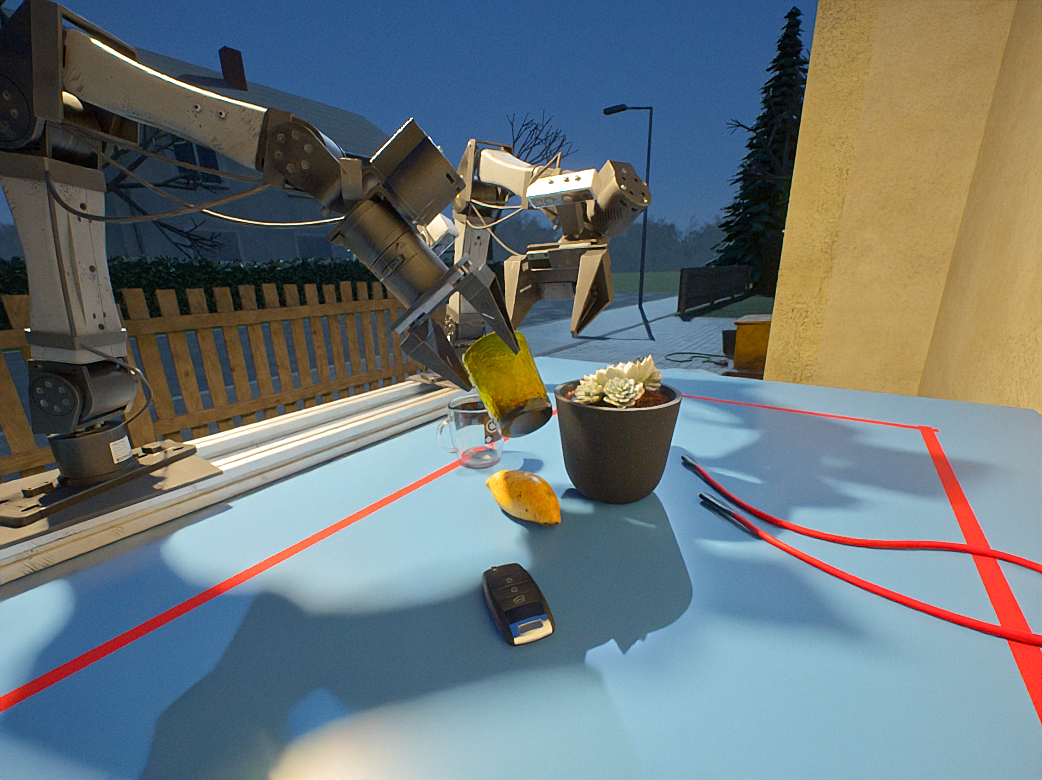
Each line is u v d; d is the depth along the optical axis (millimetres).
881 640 322
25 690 303
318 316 2756
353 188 400
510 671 306
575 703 282
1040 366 938
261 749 260
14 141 382
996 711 269
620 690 290
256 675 309
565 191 526
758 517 483
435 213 428
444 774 244
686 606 360
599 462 483
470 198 770
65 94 411
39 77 364
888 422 753
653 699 283
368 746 260
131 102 380
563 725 269
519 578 375
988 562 400
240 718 279
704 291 10567
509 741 261
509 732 266
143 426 2022
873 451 641
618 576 397
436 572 410
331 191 398
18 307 1740
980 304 1405
